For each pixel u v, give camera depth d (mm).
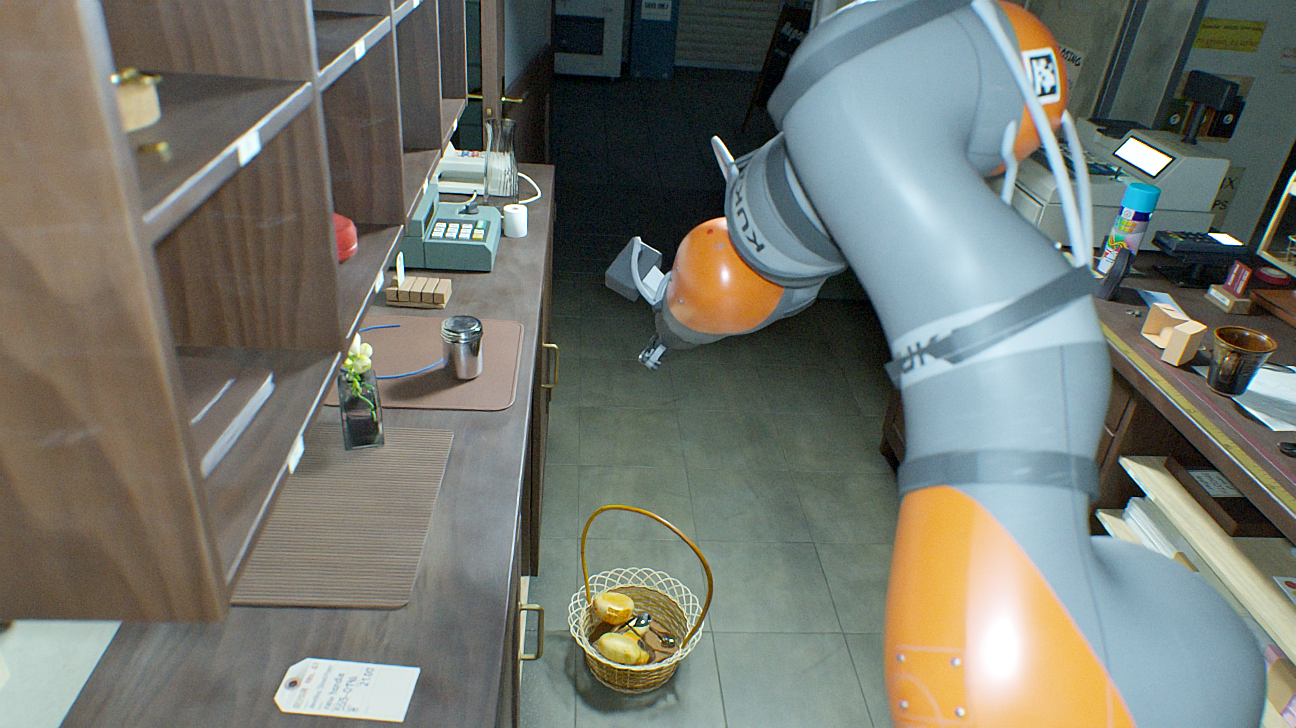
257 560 1002
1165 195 2008
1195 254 1882
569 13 6912
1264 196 3323
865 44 578
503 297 1641
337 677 876
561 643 2087
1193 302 1839
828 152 592
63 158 354
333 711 842
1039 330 544
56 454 425
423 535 1060
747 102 7012
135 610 479
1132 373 1572
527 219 1992
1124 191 1997
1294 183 3588
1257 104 3138
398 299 1581
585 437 2828
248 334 714
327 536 1045
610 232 4372
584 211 4597
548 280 2408
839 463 2818
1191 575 543
